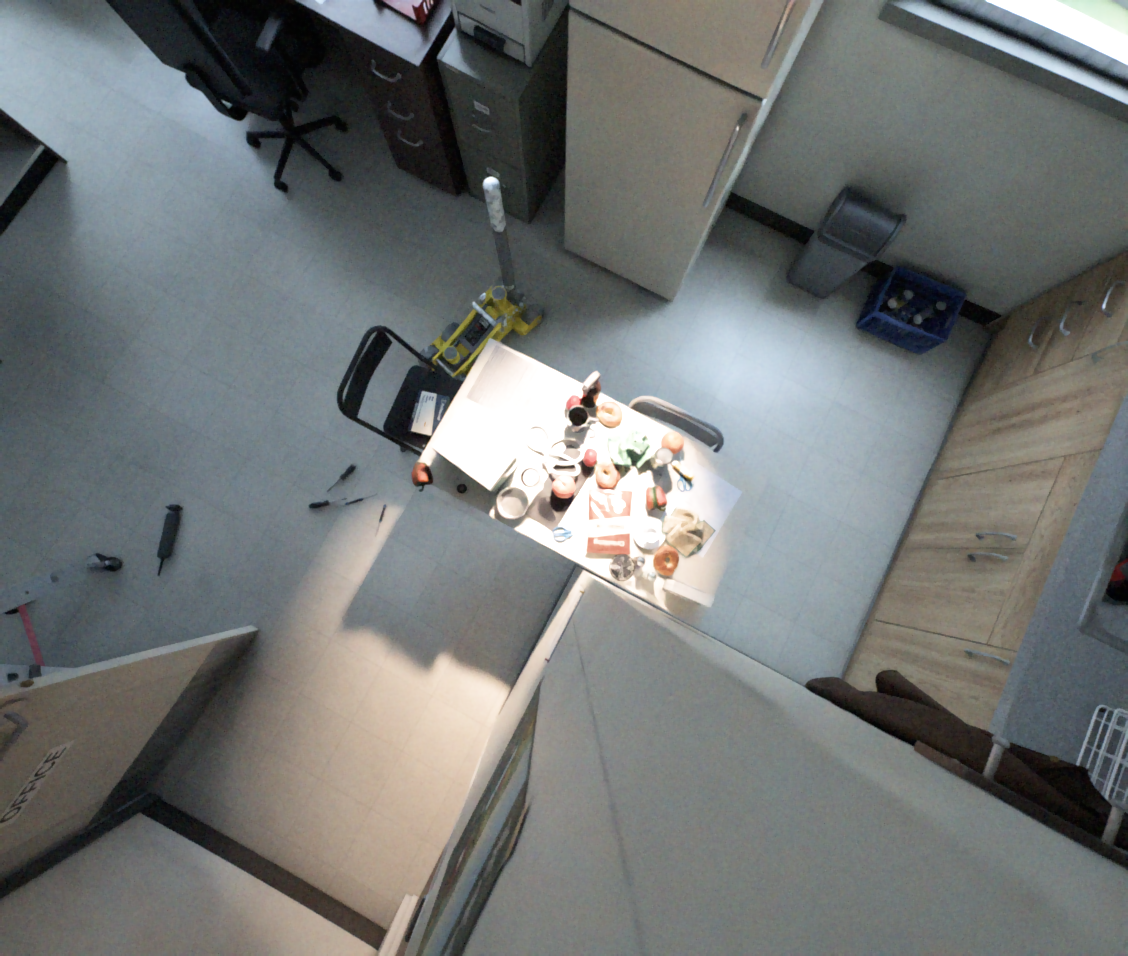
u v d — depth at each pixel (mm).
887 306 2411
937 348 2557
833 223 2165
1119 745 1418
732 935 152
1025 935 88
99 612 2345
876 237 2141
